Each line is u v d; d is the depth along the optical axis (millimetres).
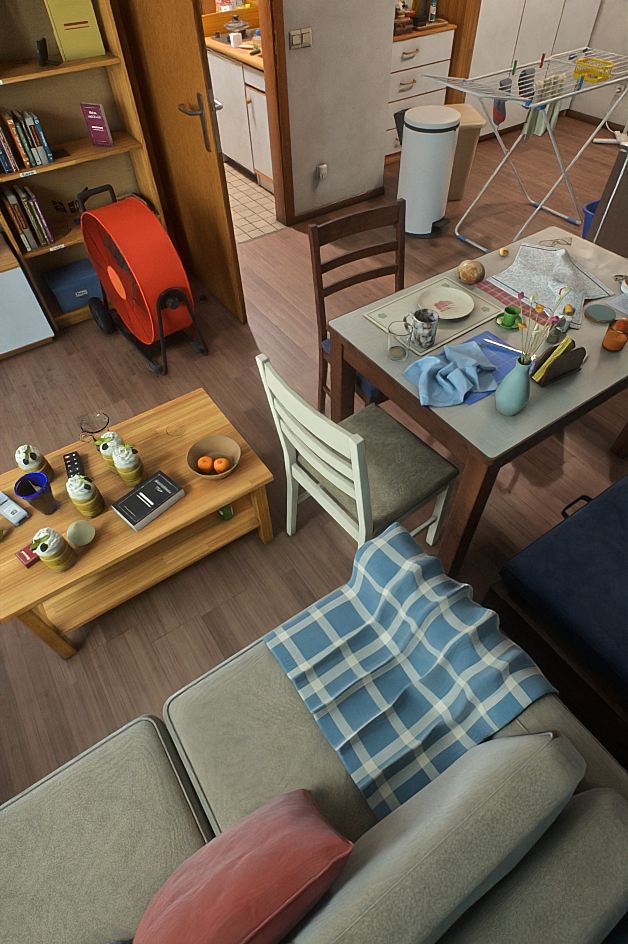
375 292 3176
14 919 1022
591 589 1427
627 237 2560
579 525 1562
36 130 2379
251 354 2818
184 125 2426
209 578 1959
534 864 801
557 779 815
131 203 2349
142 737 1232
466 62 4090
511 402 1376
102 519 1635
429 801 959
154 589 1936
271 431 2443
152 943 755
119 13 2470
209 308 3111
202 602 1898
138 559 1845
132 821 1118
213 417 1916
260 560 2003
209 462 1711
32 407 2593
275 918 738
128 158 2881
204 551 1859
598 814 832
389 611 1311
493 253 1997
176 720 1258
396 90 4010
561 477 2224
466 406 1463
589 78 2822
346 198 3891
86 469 1770
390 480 1648
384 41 3297
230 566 1990
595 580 1444
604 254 1971
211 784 1168
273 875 767
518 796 799
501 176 4214
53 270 2979
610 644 1334
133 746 1216
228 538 1891
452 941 752
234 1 4979
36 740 1616
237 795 1147
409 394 1505
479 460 1392
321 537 2062
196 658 1767
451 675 1197
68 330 3005
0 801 1514
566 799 829
